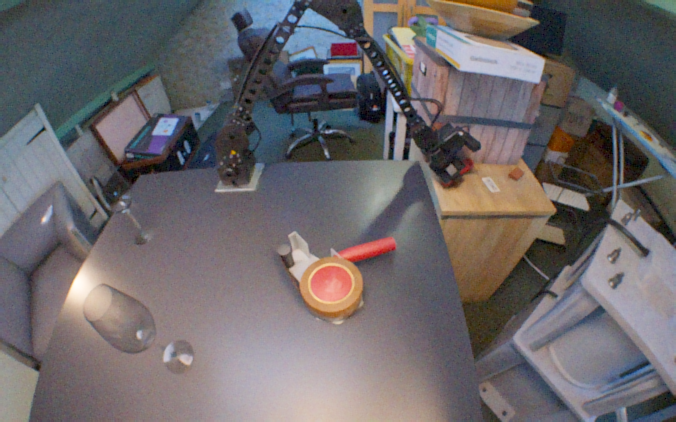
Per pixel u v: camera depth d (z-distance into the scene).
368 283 0.520
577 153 1.956
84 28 0.944
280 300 0.502
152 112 2.805
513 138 0.831
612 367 0.389
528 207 0.758
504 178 0.862
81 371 0.360
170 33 2.472
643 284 0.342
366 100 2.431
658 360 0.232
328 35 2.672
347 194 0.700
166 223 0.659
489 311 1.204
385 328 0.454
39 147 1.074
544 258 1.382
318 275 0.479
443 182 0.794
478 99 0.740
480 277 1.074
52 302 0.760
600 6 0.994
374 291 0.507
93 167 1.958
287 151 2.155
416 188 0.706
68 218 0.781
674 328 0.255
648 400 0.597
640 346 0.280
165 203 0.718
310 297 0.450
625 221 0.470
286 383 0.392
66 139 1.812
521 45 1.255
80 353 0.388
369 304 0.489
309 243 0.595
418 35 1.139
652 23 0.588
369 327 0.457
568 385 0.517
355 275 0.476
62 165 1.308
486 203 0.779
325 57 2.589
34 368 0.865
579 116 1.643
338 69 2.577
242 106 0.592
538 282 1.278
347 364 0.413
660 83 0.925
